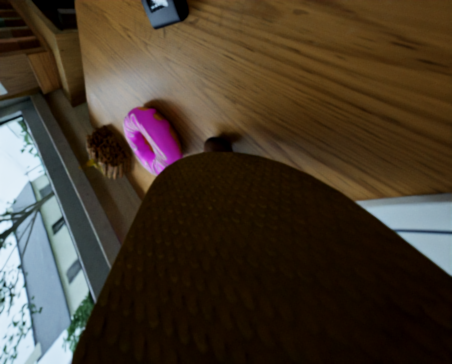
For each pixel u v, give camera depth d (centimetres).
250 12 8.4
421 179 6.7
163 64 15.0
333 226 5.2
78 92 53.3
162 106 17.8
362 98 6.8
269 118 9.7
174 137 16.0
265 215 5.9
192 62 12.4
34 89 52.3
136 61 18.2
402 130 6.5
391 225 7.5
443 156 6.1
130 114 18.4
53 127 47.1
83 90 54.5
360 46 6.3
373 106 6.7
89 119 51.8
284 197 6.4
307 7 6.9
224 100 11.5
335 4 6.3
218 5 9.4
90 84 35.7
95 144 34.8
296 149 9.3
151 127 15.8
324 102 7.7
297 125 8.8
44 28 39.3
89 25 23.9
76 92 52.5
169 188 8.1
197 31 11.0
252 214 6.0
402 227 7.3
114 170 31.8
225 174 8.3
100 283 37.2
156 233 5.9
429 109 5.9
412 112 6.2
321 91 7.6
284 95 8.7
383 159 7.1
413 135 6.4
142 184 35.0
